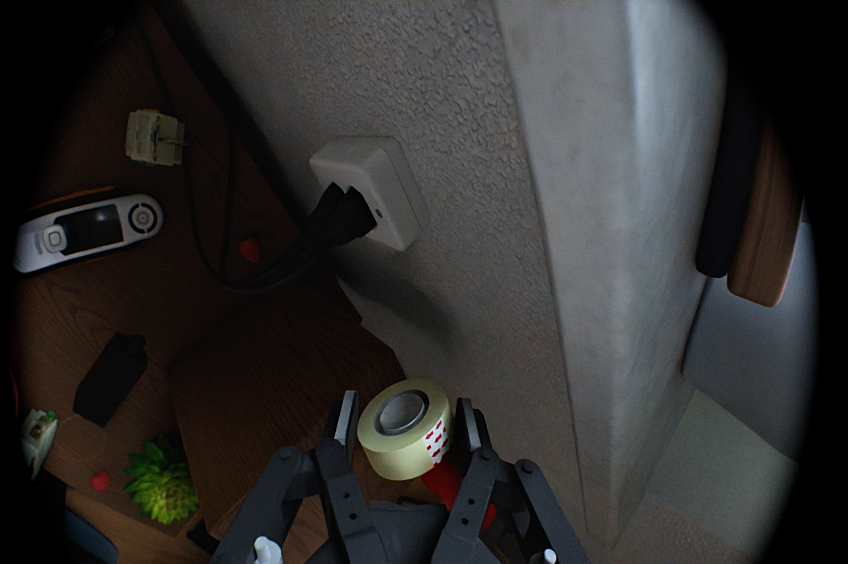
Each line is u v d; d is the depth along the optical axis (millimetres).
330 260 625
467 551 116
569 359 139
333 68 228
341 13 185
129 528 1109
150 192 353
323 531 322
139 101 319
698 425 319
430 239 296
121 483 420
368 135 256
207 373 375
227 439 299
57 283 318
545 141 81
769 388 153
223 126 379
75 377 354
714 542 274
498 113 161
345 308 566
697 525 279
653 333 126
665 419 236
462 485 142
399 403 217
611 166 73
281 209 453
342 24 191
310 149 351
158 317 397
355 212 254
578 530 644
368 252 439
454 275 309
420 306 434
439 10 143
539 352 290
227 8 267
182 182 371
